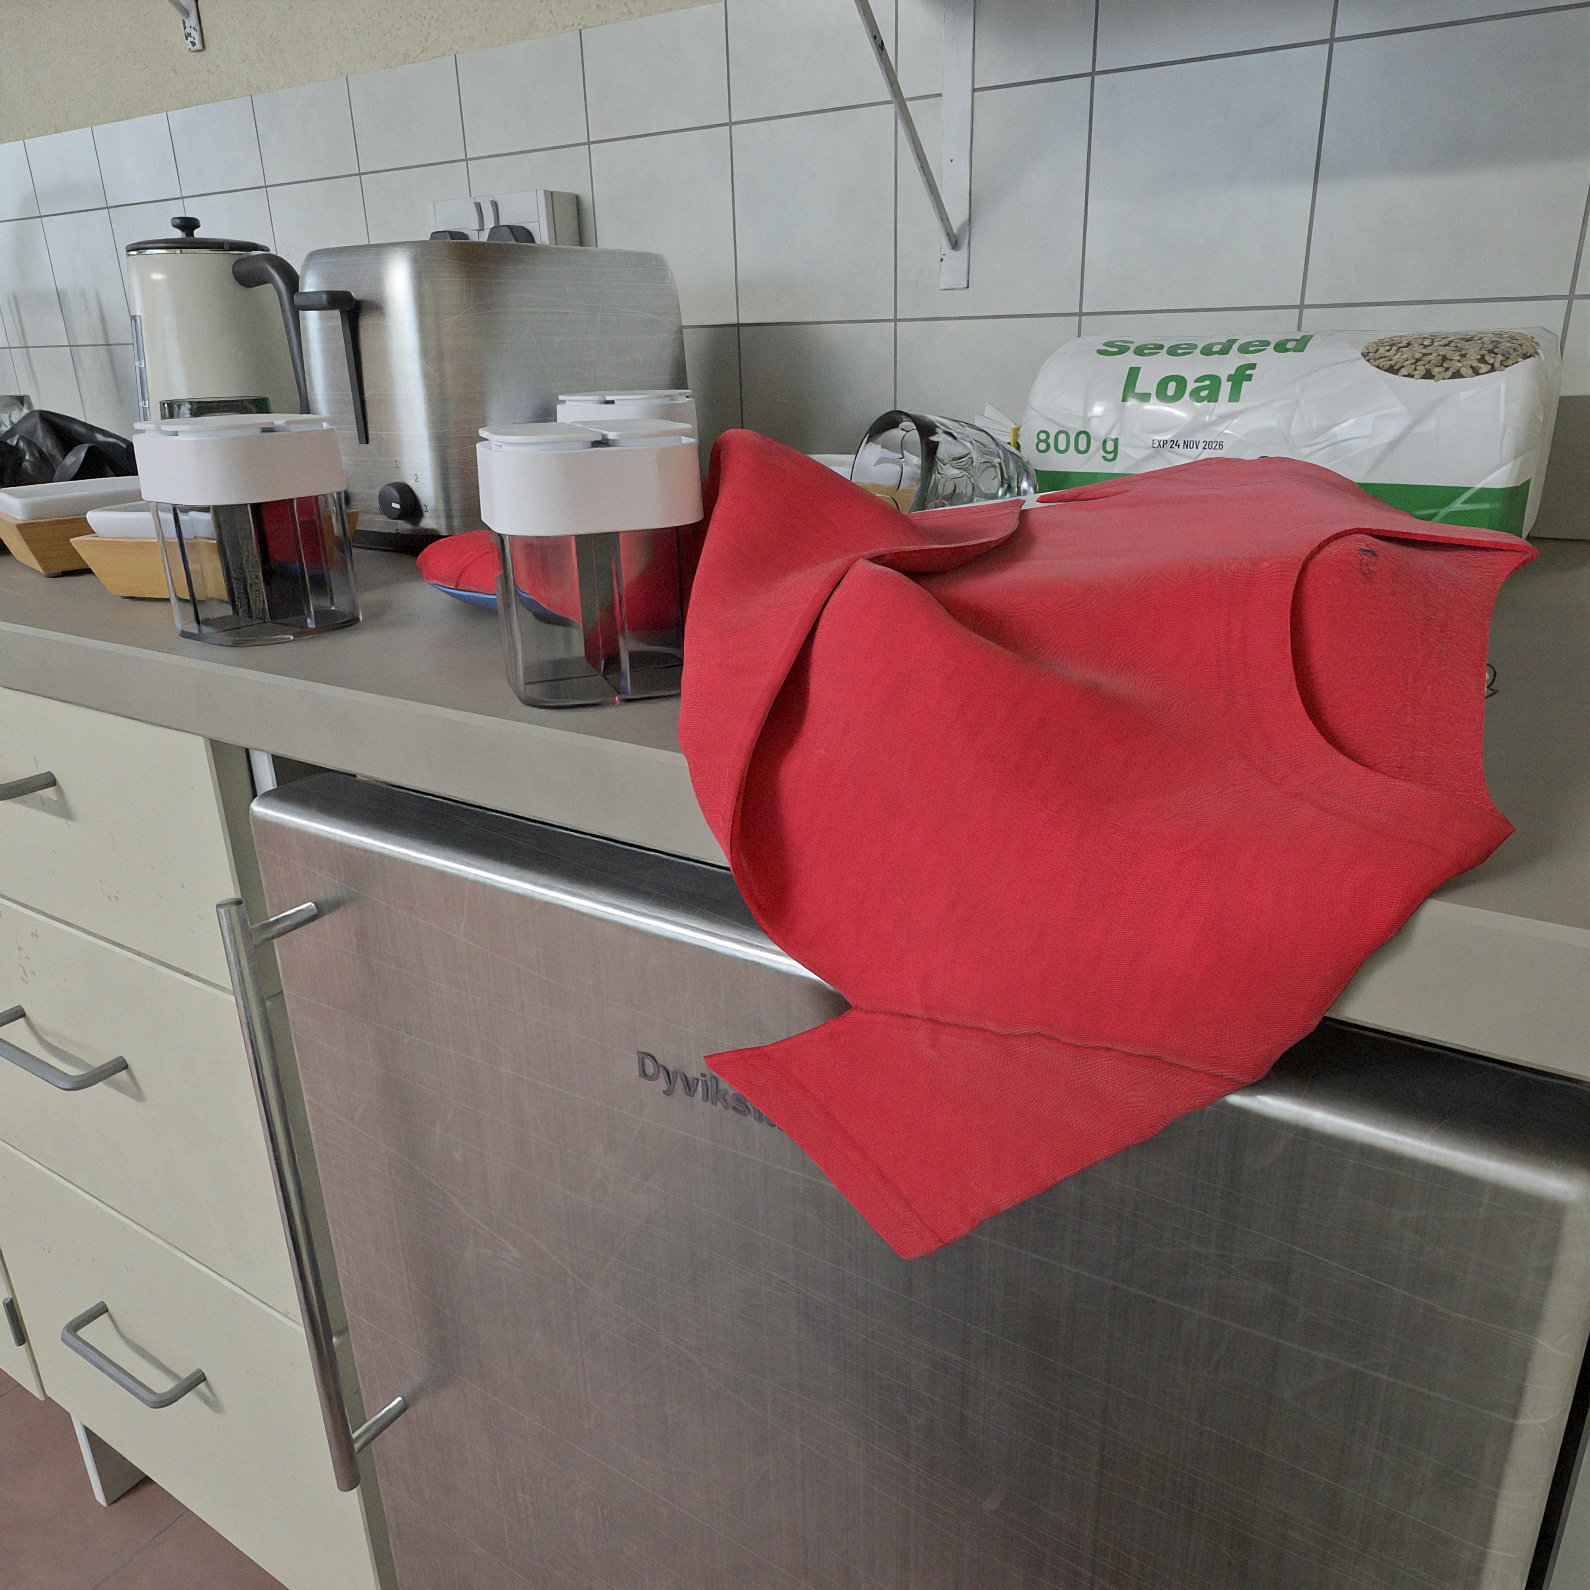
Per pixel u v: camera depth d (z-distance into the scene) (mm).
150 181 1381
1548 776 370
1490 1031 293
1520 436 613
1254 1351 361
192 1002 716
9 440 914
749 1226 468
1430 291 755
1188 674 368
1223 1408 374
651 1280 512
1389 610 367
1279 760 337
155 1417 967
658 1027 461
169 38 1319
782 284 993
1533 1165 304
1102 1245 380
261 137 1264
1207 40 779
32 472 901
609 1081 487
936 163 896
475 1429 635
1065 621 387
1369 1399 345
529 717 455
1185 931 313
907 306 941
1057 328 885
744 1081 403
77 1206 918
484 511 465
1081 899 328
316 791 572
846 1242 441
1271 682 357
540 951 485
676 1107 469
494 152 1109
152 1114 795
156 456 552
